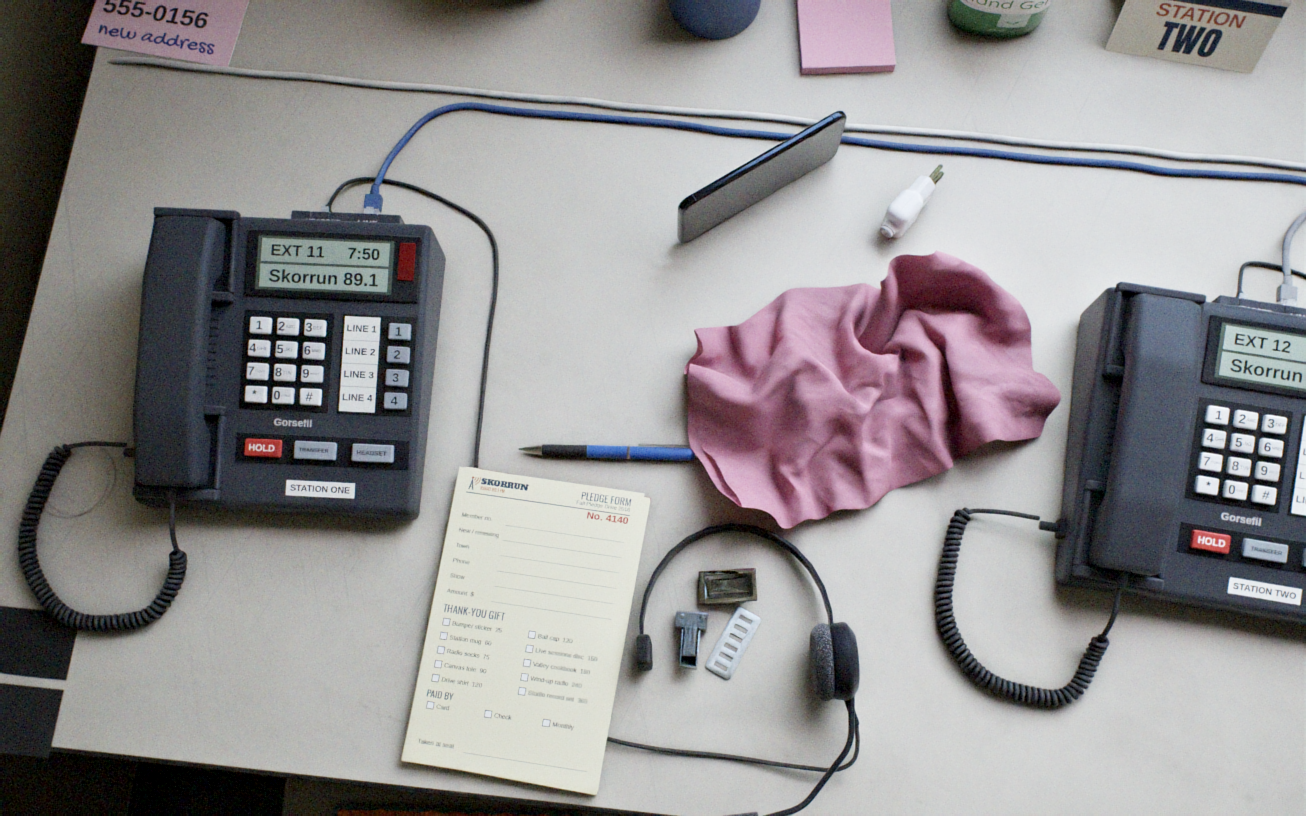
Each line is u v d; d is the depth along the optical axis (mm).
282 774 841
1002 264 931
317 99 974
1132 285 841
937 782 835
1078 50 977
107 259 941
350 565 878
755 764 840
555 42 985
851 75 974
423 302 867
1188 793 832
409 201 951
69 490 895
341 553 881
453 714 843
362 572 877
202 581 877
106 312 930
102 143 967
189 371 828
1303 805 829
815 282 930
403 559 879
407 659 861
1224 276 927
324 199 952
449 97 973
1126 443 807
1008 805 831
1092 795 832
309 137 966
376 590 873
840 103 968
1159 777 834
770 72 976
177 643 865
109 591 875
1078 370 891
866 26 974
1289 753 837
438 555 879
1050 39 980
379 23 991
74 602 874
